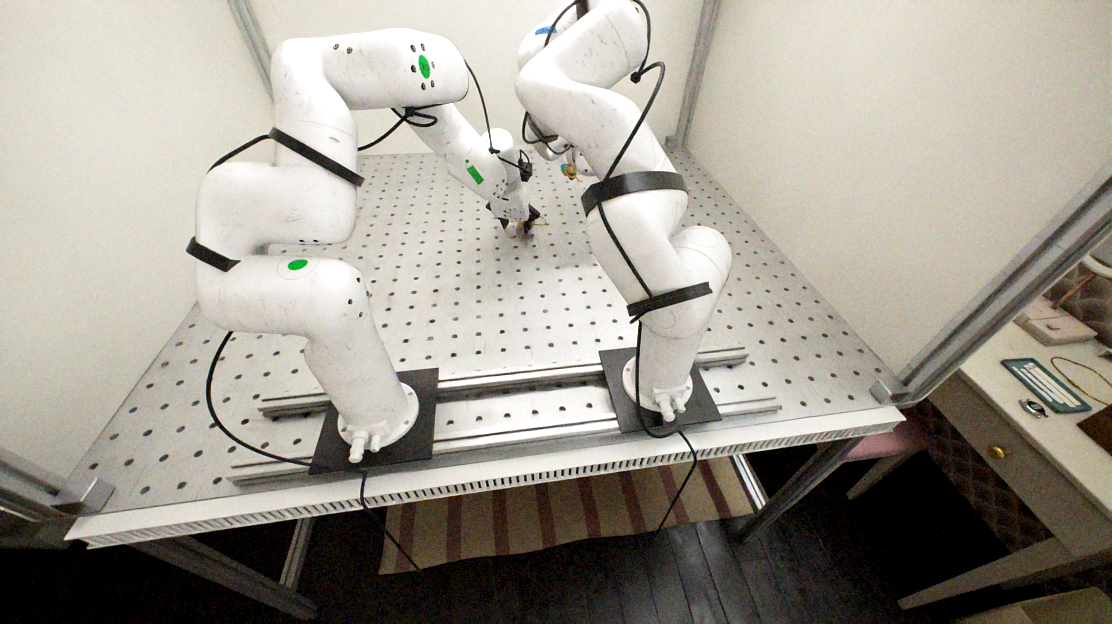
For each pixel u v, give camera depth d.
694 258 0.483
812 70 0.945
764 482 1.541
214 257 0.438
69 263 0.650
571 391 0.760
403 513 1.422
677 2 1.306
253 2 1.148
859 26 0.816
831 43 0.886
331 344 0.479
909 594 1.292
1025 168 0.579
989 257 0.632
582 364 0.770
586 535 1.387
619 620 1.224
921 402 1.580
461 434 0.658
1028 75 0.566
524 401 0.741
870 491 1.527
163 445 0.662
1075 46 0.518
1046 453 0.840
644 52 0.497
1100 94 0.501
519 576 1.299
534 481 0.678
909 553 1.378
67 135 0.664
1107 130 0.498
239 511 0.595
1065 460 0.820
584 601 1.256
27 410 0.577
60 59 0.664
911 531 1.429
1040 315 1.086
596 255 0.479
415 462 0.653
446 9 1.226
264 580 0.979
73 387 0.639
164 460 0.654
